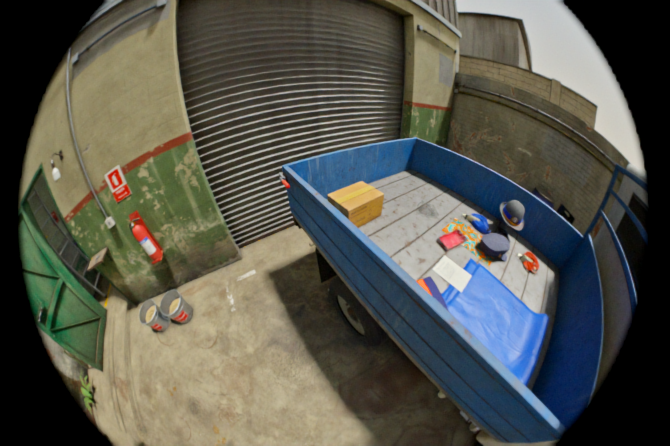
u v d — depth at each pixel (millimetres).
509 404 136
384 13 1198
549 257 727
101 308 820
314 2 882
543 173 1485
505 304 617
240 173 1596
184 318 1180
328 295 1500
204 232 1477
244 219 1881
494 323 561
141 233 964
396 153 1607
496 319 573
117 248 886
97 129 395
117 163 666
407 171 1818
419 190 1509
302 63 1287
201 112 1086
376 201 1128
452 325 337
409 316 486
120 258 934
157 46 420
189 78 854
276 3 765
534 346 341
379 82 1820
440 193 1469
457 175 1402
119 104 464
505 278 739
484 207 1254
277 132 1582
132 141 696
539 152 1438
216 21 644
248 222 1942
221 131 1283
